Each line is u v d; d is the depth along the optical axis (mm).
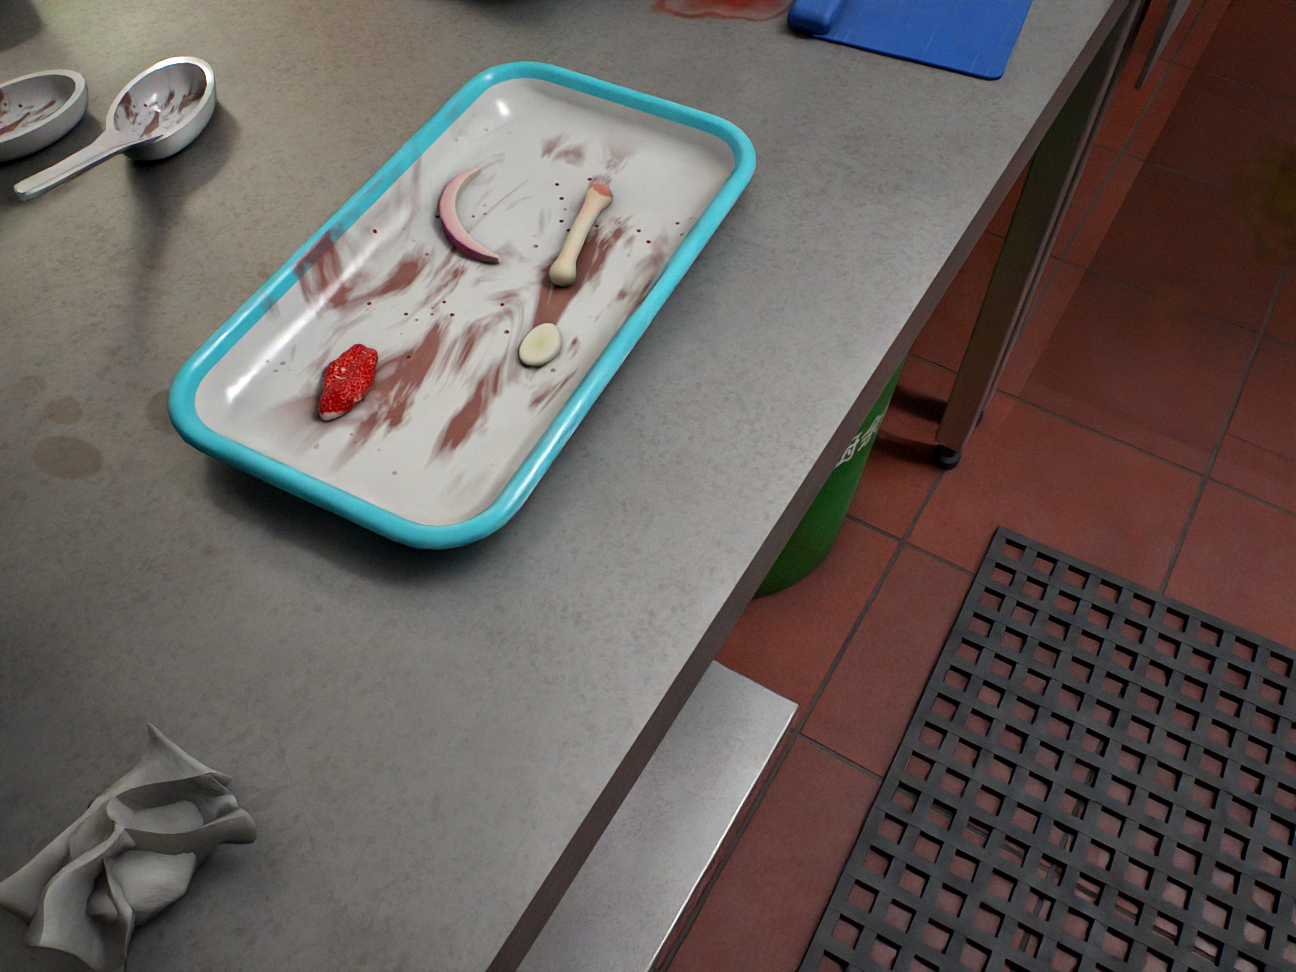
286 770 334
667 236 464
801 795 1206
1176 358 1574
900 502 1430
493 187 481
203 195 485
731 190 457
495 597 369
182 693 349
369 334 431
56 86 516
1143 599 1343
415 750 338
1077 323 1613
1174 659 1290
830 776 1218
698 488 395
